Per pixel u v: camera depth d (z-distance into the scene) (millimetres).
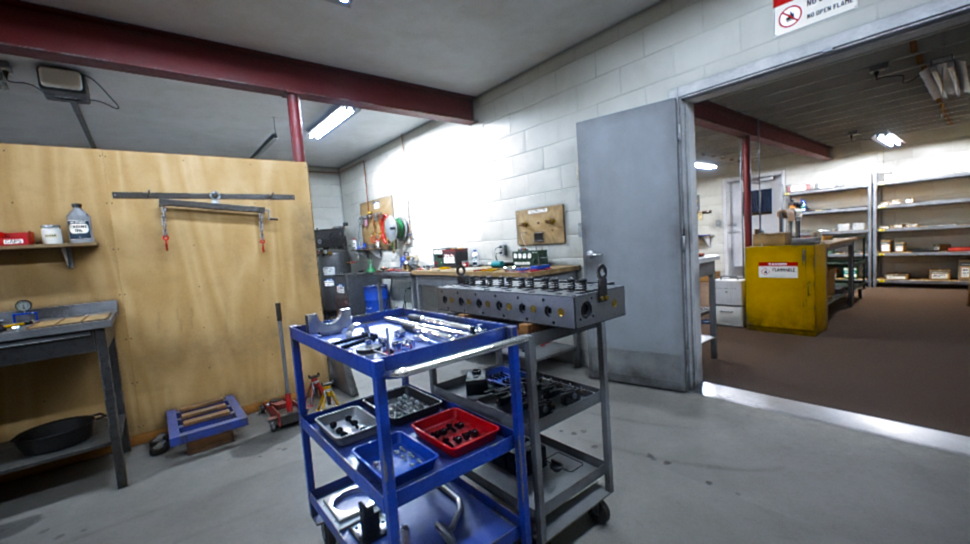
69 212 2480
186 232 2843
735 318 4622
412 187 5603
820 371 3118
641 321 3019
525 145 3915
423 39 3094
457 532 1375
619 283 3091
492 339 1248
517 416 1285
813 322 4017
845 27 2113
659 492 1823
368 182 6647
